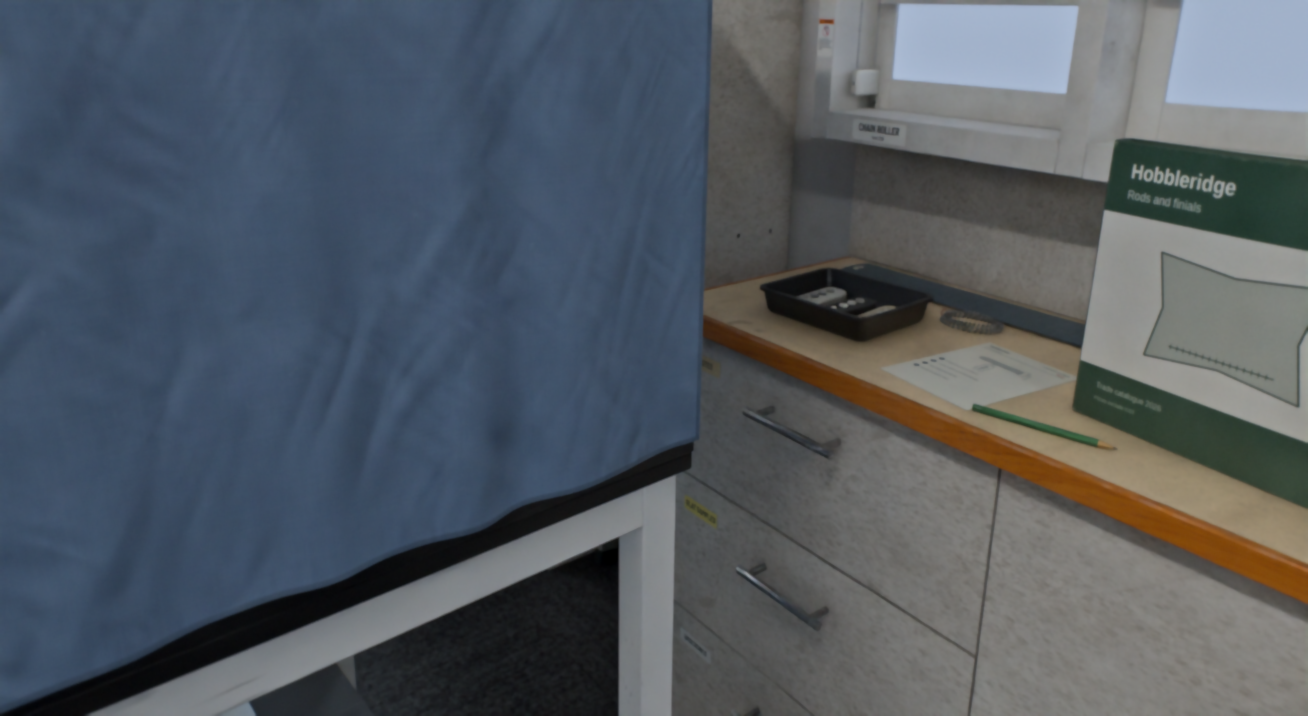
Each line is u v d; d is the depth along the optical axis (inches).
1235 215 35.18
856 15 60.49
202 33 18.36
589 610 85.60
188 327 19.50
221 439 20.49
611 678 77.14
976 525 42.00
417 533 24.25
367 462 22.82
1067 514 38.28
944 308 56.59
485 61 22.31
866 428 46.31
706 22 26.61
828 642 51.36
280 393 20.95
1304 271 33.48
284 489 21.59
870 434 46.16
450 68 21.55
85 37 17.17
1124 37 47.53
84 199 17.64
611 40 24.43
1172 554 35.09
